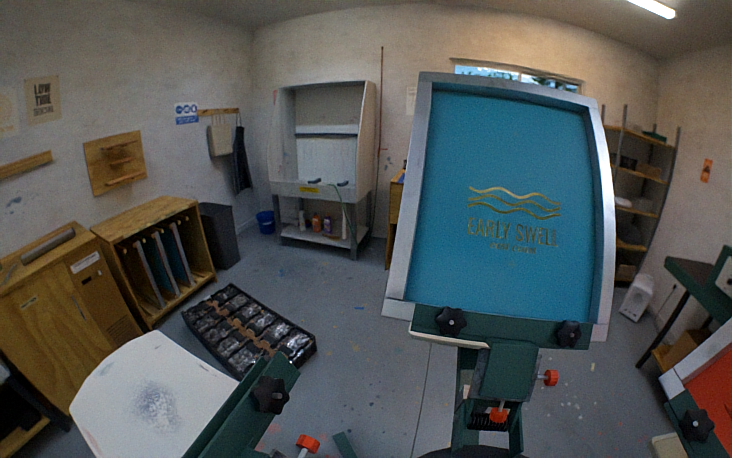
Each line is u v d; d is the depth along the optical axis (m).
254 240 2.978
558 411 0.983
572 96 0.473
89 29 0.826
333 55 2.441
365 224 3.139
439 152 0.563
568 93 0.478
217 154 2.450
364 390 1.290
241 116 2.844
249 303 1.754
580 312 0.408
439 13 1.958
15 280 0.450
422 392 1.268
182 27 1.659
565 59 1.726
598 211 0.428
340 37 2.336
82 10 0.694
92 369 0.819
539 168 0.497
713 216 0.803
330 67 2.507
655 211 1.612
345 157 2.827
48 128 0.802
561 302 0.426
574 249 0.441
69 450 0.430
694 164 1.008
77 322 0.784
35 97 0.634
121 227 1.301
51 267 0.657
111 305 1.034
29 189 0.739
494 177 0.520
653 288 1.360
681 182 1.203
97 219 1.351
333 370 1.417
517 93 0.522
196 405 0.414
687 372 0.166
